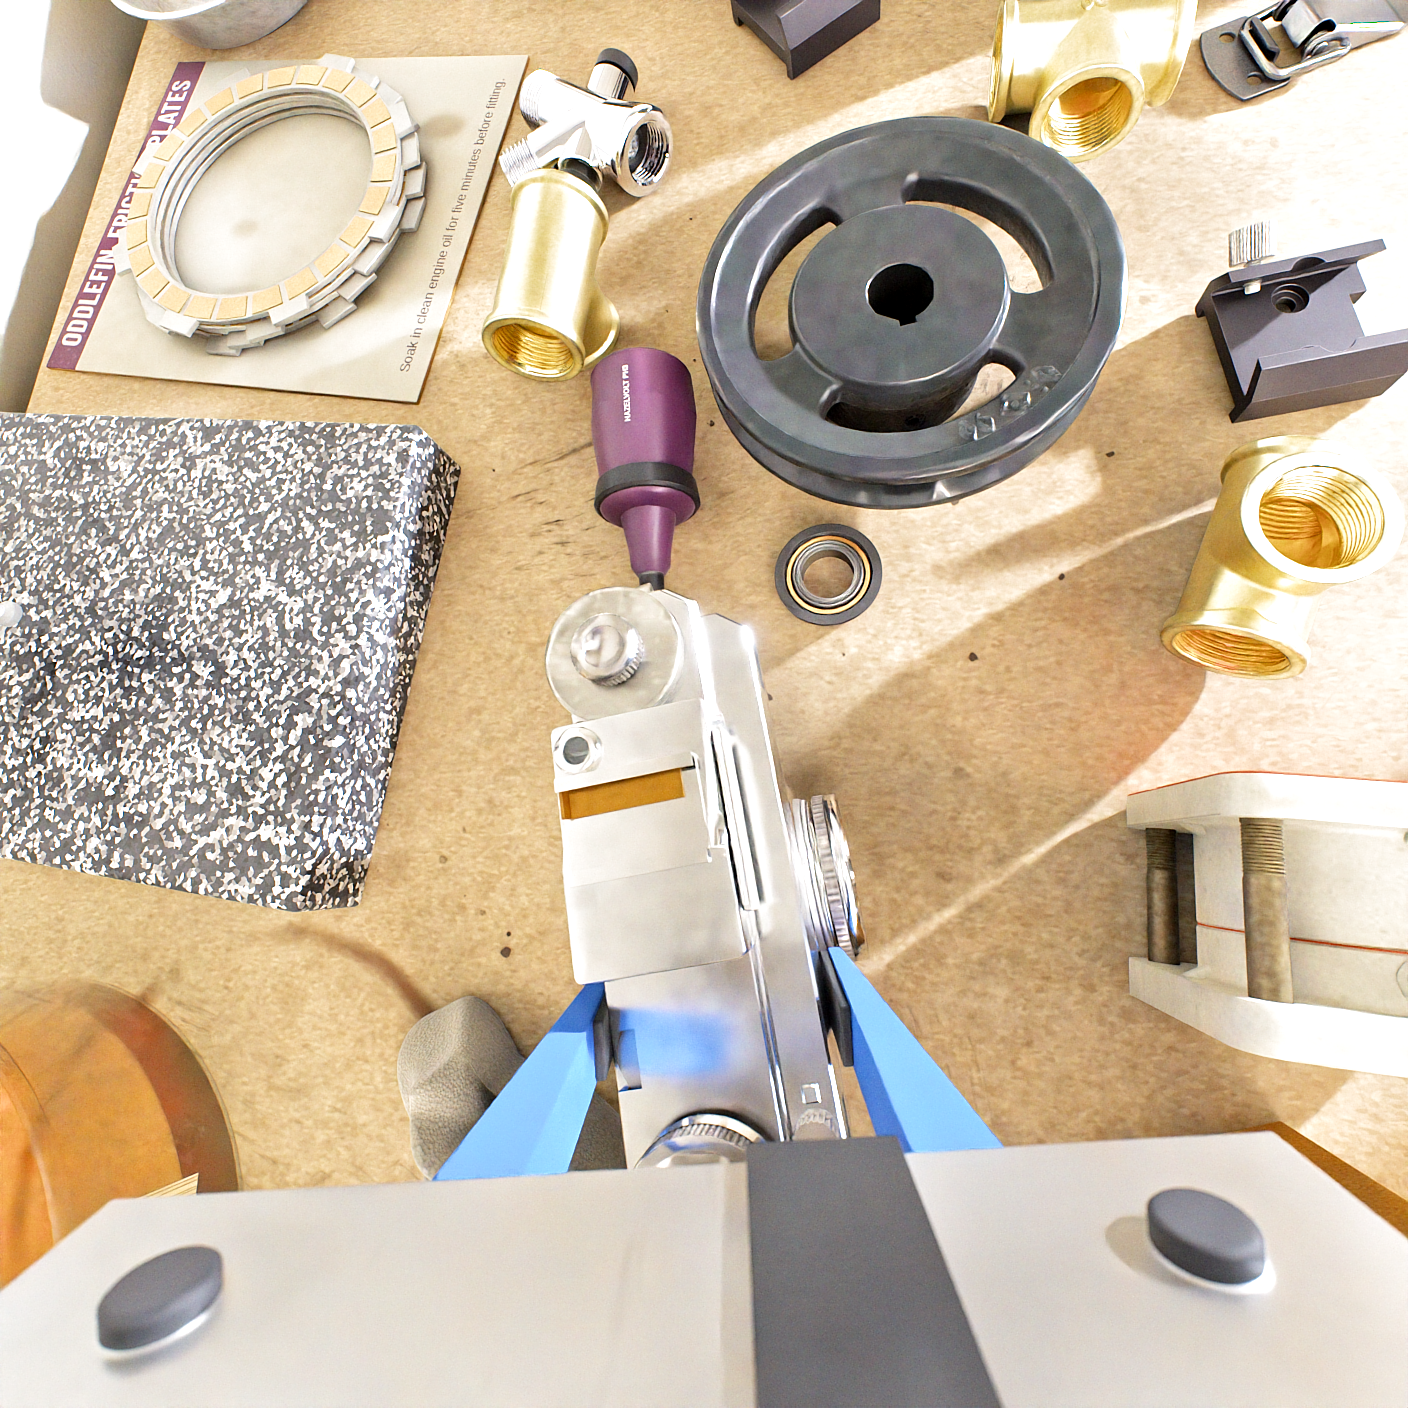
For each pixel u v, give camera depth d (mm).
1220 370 238
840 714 234
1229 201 251
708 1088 139
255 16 340
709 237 285
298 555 246
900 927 217
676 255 286
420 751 257
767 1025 142
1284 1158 52
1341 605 216
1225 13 268
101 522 265
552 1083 116
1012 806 219
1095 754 218
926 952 214
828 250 233
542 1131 102
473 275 302
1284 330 226
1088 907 209
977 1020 208
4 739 250
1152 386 241
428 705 261
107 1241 50
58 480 273
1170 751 215
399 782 256
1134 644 223
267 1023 244
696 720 143
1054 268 221
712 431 266
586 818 141
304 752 229
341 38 349
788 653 242
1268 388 218
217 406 310
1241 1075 194
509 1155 97
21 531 270
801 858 174
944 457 208
